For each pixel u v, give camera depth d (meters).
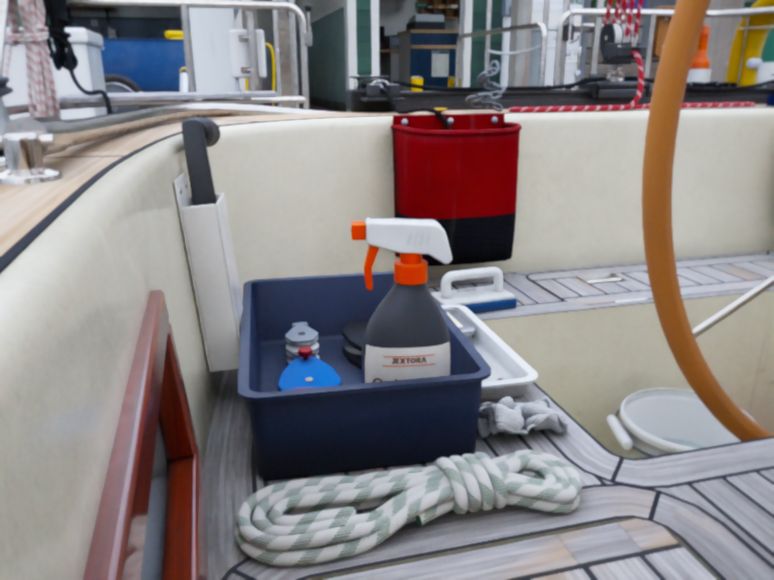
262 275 1.062
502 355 0.881
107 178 0.484
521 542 0.560
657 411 1.144
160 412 0.525
